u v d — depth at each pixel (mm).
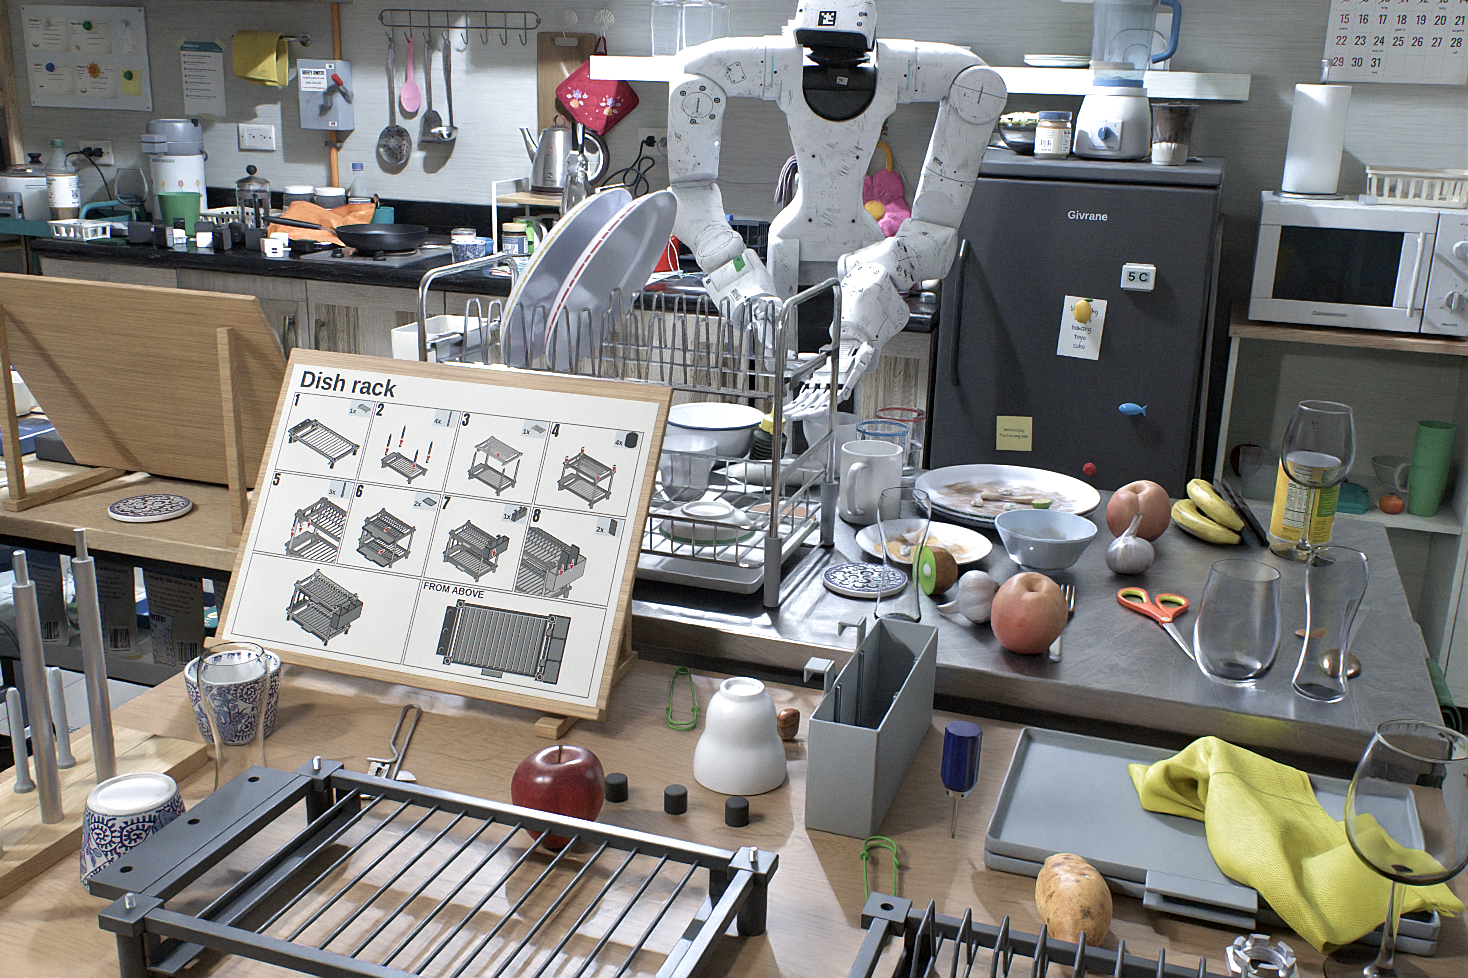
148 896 959
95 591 1129
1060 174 2873
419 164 4030
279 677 1304
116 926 936
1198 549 1773
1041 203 2900
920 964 998
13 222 4093
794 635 1471
